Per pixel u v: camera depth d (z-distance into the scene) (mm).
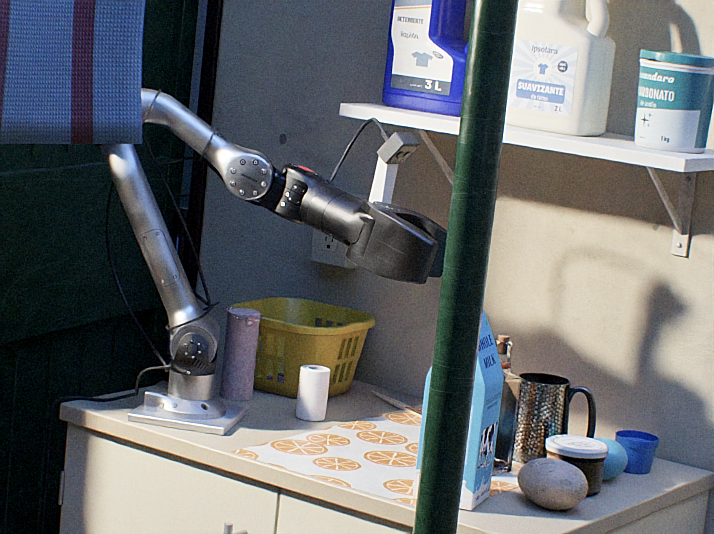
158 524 2610
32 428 2932
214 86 3173
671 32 2684
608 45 2621
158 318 3207
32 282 2836
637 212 2736
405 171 2961
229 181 2592
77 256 2941
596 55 2601
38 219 2824
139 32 506
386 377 3010
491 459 2414
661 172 2709
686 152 2534
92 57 498
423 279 2497
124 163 2602
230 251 3174
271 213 3118
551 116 2626
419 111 2755
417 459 2378
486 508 2384
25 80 477
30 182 2788
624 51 2729
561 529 2326
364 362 3033
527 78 2646
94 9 496
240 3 3123
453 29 2762
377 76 2978
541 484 2385
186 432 2598
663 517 2573
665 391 2730
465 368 1766
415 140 2560
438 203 2931
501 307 2879
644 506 2500
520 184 2844
